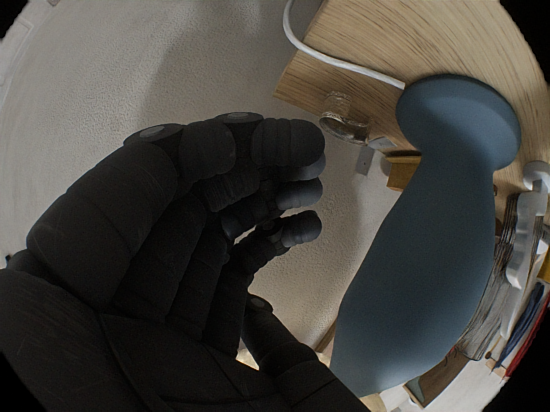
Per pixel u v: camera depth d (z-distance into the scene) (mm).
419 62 69
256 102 216
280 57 211
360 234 262
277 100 219
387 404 585
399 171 223
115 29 159
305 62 127
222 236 72
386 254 96
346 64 103
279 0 195
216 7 184
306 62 127
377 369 67
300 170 62
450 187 73
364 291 99
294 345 54
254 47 204
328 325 280
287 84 175
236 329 57
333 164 240
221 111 211
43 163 168
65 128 172
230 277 72
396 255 88
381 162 252
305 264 253
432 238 72
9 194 141
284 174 63
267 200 78
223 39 196
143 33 173
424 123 96
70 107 168
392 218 106
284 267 249
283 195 77
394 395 537
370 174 251
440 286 60
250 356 227
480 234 53
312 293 263
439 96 70
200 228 50
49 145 167
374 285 94
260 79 212
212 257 60
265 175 64
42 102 146
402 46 66
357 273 123
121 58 175
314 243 251
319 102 188
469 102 53
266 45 206
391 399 557
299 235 82
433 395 305
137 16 163
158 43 182
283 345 54
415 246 79
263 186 67
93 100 177
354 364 82
